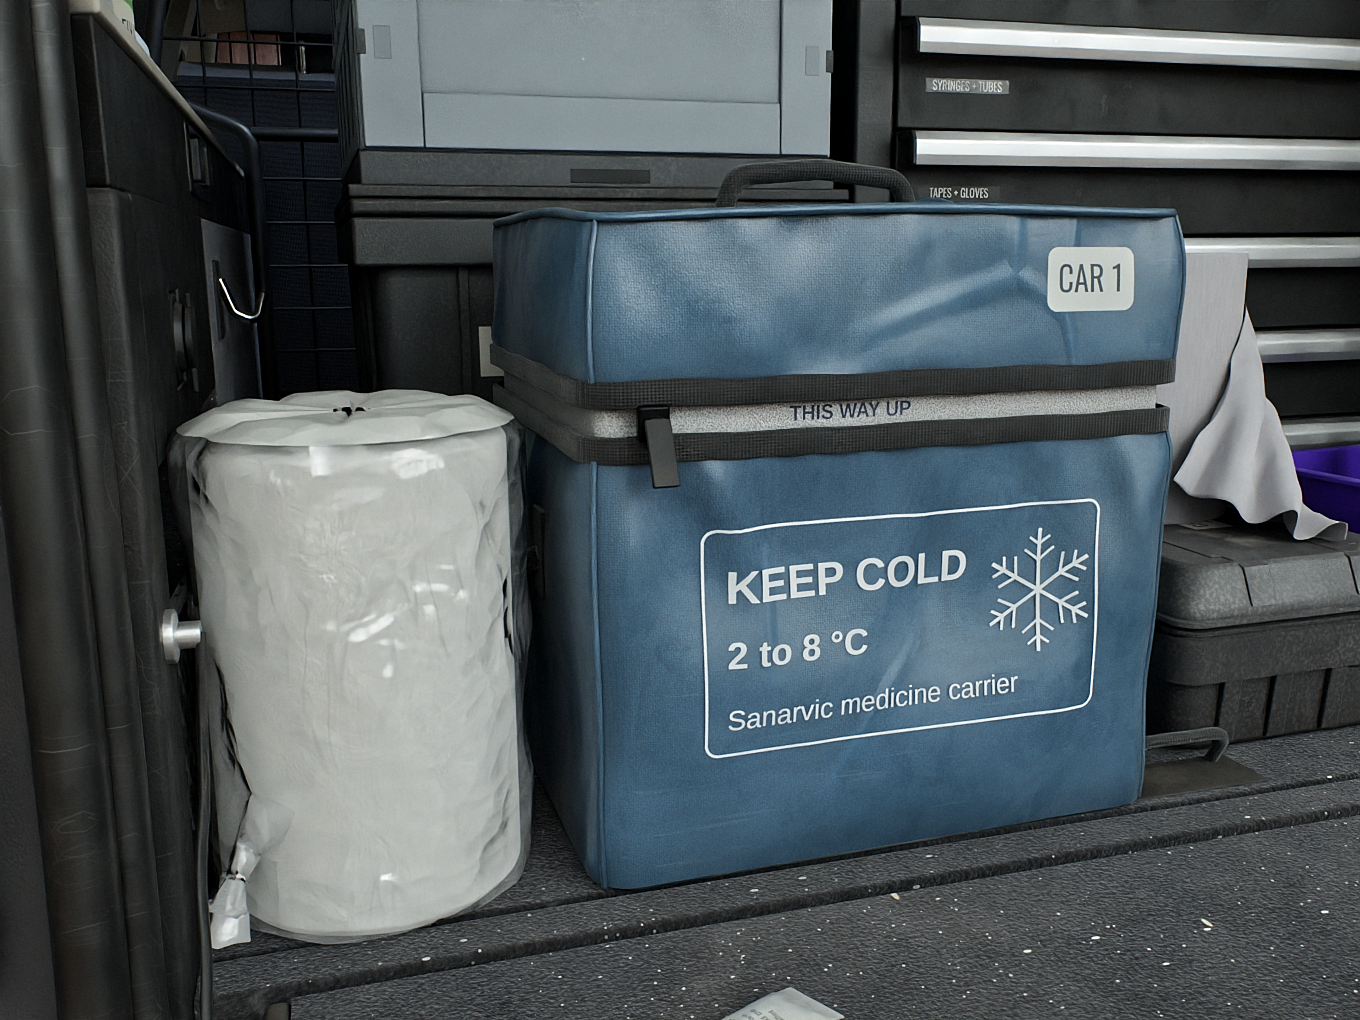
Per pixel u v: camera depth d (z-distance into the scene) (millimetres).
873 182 712
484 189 857
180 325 640
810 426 612
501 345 775
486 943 582
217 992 545
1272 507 846
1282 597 786
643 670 599
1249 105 1100
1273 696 796
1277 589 786
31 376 449
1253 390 884
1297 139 1095
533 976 555
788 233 587
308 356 1641
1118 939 583
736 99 910
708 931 591
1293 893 624
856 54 985
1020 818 691
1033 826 700
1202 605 768
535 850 672
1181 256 659
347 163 1067
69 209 464
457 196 853
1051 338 637
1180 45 1036
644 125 890
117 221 486
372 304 902
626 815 614
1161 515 689
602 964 564
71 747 469
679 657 602
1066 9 1030
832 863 656
